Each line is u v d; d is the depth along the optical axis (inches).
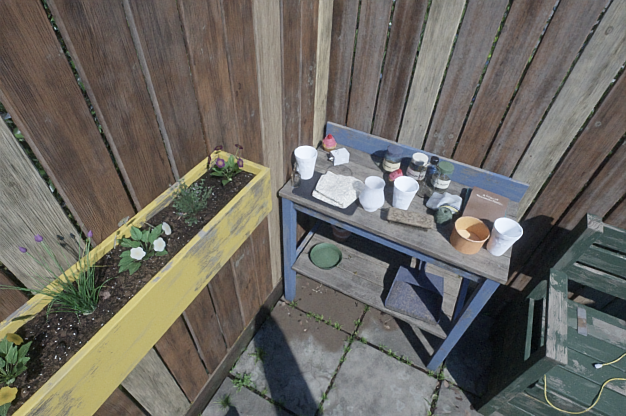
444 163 54.84
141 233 28.92
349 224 53.51
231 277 53.30
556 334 46.60
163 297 27.65
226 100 37.24
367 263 68.53
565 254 51.92
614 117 44.07
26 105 20.83
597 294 60.76
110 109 25.72
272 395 63.46
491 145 53.62
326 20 51.12
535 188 54.37
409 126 58.01
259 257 60.15
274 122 48.34
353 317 74.93
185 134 33.66
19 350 21.82
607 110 43.96
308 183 56.72
